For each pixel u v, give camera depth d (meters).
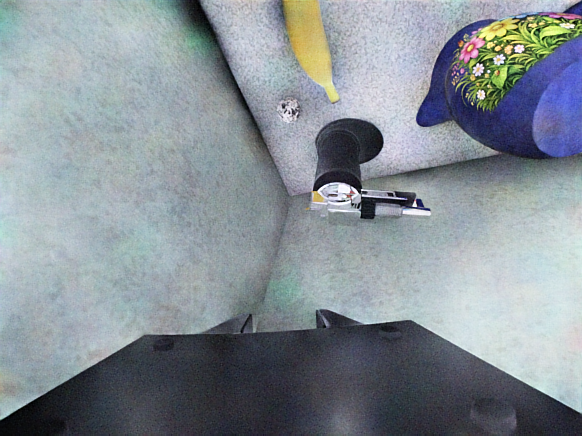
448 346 0.052
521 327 0.129
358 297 0.192
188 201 0.155
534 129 0.111
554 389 0.100
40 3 0.078
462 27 0.170
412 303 0.171
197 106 0.178
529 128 0.113
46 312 0.074
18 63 0.071
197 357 0.056
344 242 0.244
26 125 0.075
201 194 0.168
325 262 0.234
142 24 0.133
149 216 0.125
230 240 0.192
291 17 0.168
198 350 0.060
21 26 0.072
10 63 0.069
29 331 0.067
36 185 0.077
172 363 0.052
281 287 0.230
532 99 0.104
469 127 0.158
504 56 0.113
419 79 0.206
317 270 0.230
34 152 0.077
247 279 0.206
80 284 0.087
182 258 0.143
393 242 0.220
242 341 0.066
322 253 0.244
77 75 0.094
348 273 0.214
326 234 0.263
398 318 0.167
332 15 0.184
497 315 0.140
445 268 0.181
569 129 0.106
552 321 0.122
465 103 0.148
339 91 0.228
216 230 0.178
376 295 0.187
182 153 0.156
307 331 0.072
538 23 0.101
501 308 0.142
